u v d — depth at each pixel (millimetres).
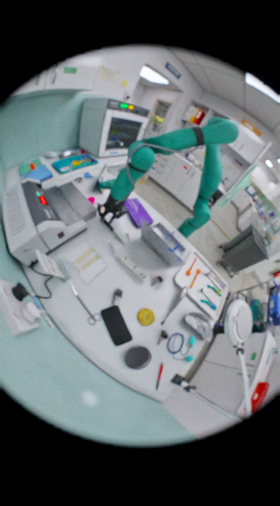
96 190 638
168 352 349
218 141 235
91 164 753
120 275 454
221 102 861
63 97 341
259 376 290
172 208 2290
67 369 142
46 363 108
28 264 301
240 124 865
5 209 247
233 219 3392
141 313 396
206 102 1025
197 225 604
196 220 576
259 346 534
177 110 1186
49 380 76
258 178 2987
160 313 426
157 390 247
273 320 645
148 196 2229
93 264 434
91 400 93
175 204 2405
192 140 241
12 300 128
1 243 217
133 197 705
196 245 2000
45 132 522
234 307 267
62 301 332
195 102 1061
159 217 688
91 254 450
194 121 1315
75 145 877
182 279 530
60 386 81
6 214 244
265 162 2311
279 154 1010
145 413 116
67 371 136
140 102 2063
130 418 81
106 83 412
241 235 1658
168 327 405
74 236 441
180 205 2455
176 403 247
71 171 664
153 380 272
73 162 709
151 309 424
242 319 240
